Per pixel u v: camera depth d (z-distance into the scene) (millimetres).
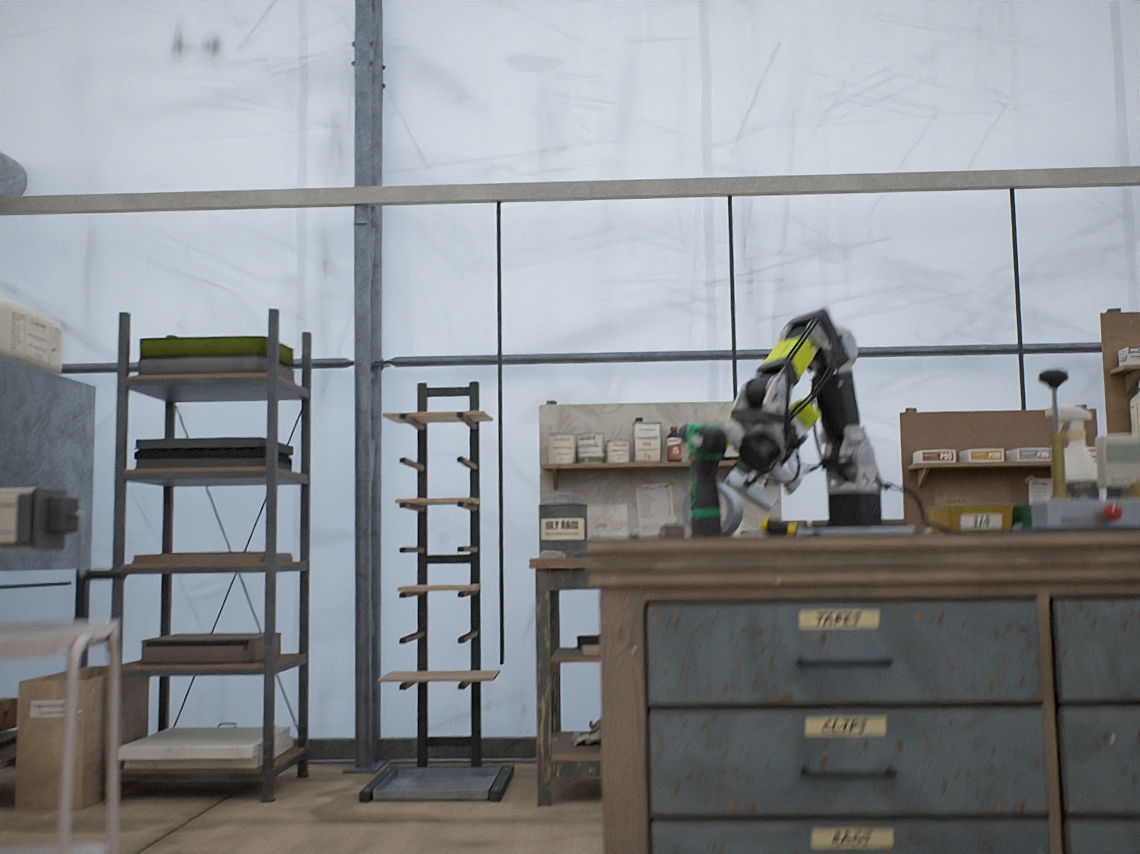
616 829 1813
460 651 5281
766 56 5505
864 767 1791
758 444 1991
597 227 5455
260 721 5287
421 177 5514
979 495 4878
